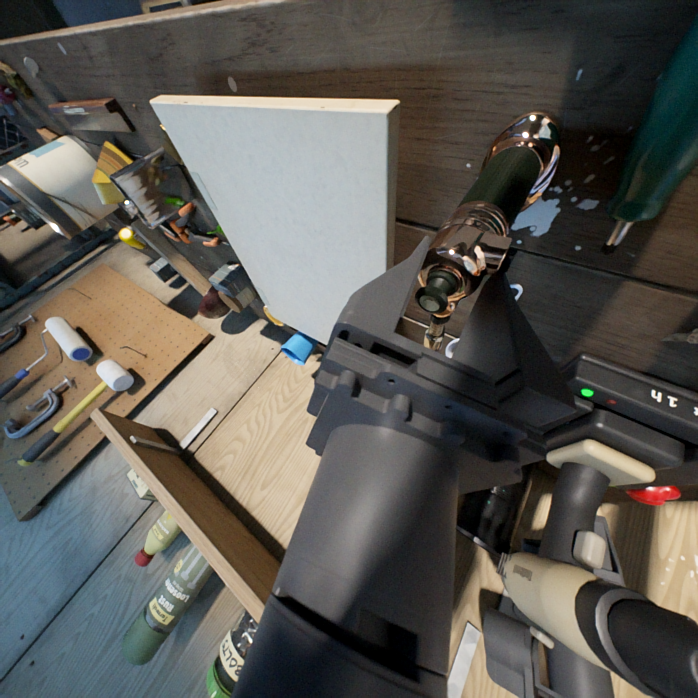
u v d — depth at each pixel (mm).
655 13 124
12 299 1148
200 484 607
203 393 772
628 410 255
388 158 186
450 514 87
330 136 197
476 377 88
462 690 409
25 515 638
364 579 68
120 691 471
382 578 68
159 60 314
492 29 155
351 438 98
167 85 337
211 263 758
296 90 247
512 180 152
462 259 127
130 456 518
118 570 570
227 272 629
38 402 787
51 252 1349
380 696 56
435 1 159
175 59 300
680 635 144
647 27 128
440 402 82
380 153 185
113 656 497
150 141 459
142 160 421
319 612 66
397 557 72
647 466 258
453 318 356
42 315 1040
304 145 215
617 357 263
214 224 560
